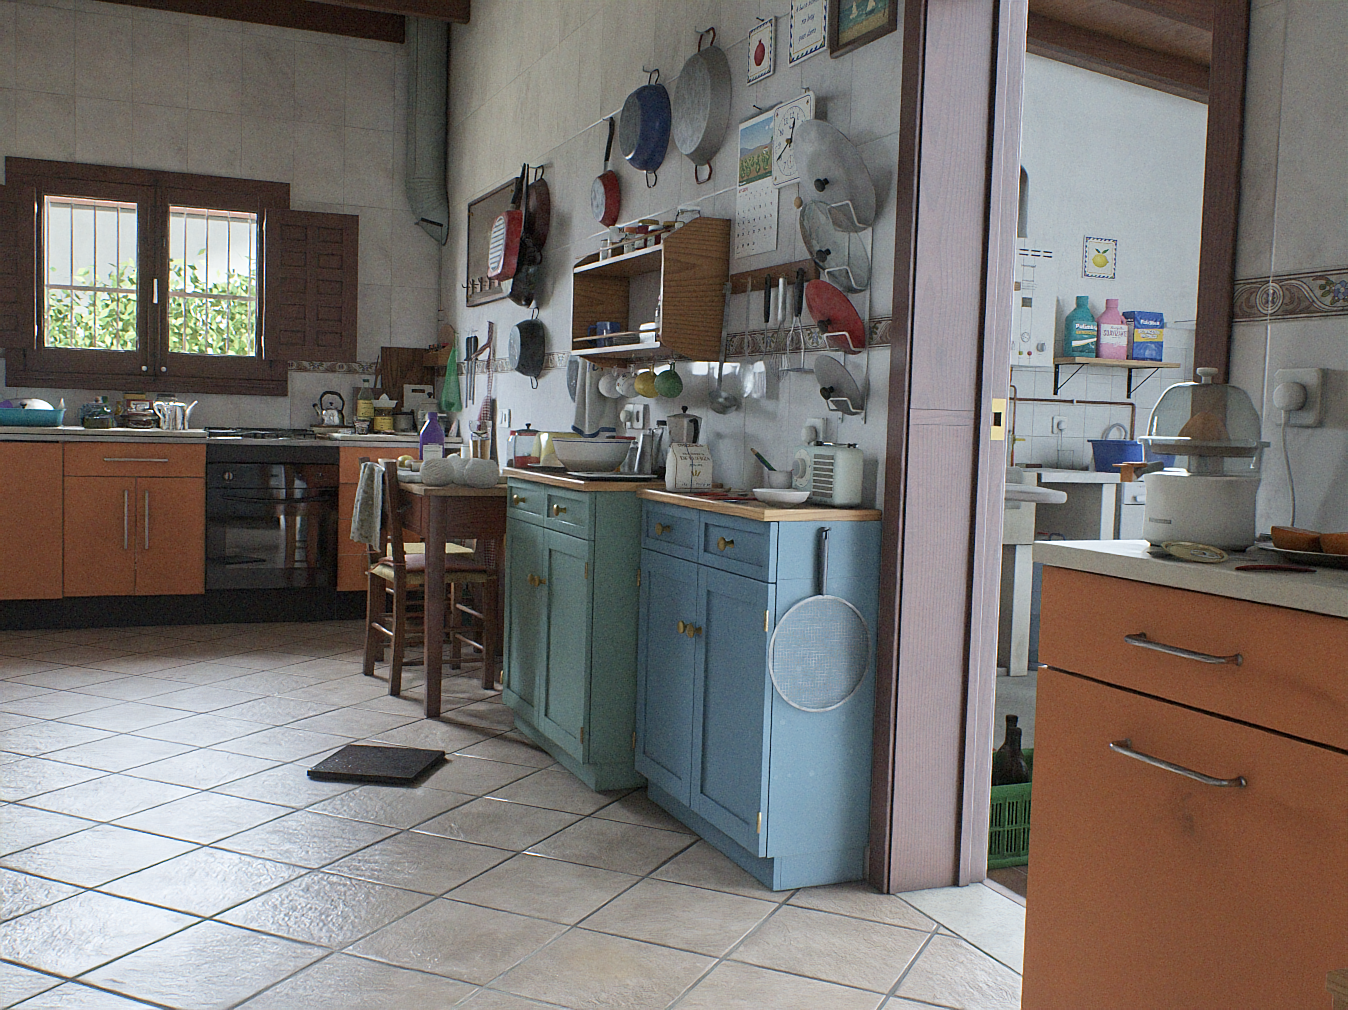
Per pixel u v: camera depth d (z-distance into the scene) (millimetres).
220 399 6647
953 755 2958
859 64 3049
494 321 5993
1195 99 6395
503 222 5229
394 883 2890
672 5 4080
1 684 4757
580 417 4611
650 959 2530
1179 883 1658
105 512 5923
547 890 2878
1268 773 1530
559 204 5117
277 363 6719
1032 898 1923
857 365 3053
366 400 6737
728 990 2403
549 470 4071
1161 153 6363
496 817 3383
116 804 3391
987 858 3089
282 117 6666
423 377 7009
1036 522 6030
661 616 3427
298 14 6632
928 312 2848
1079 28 5636
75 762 3770
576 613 3688
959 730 2960
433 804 3477
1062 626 1864
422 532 4501
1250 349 1994
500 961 2498
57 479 5837
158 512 6011
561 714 3809
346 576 6364
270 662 5317
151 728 4188
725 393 3645
